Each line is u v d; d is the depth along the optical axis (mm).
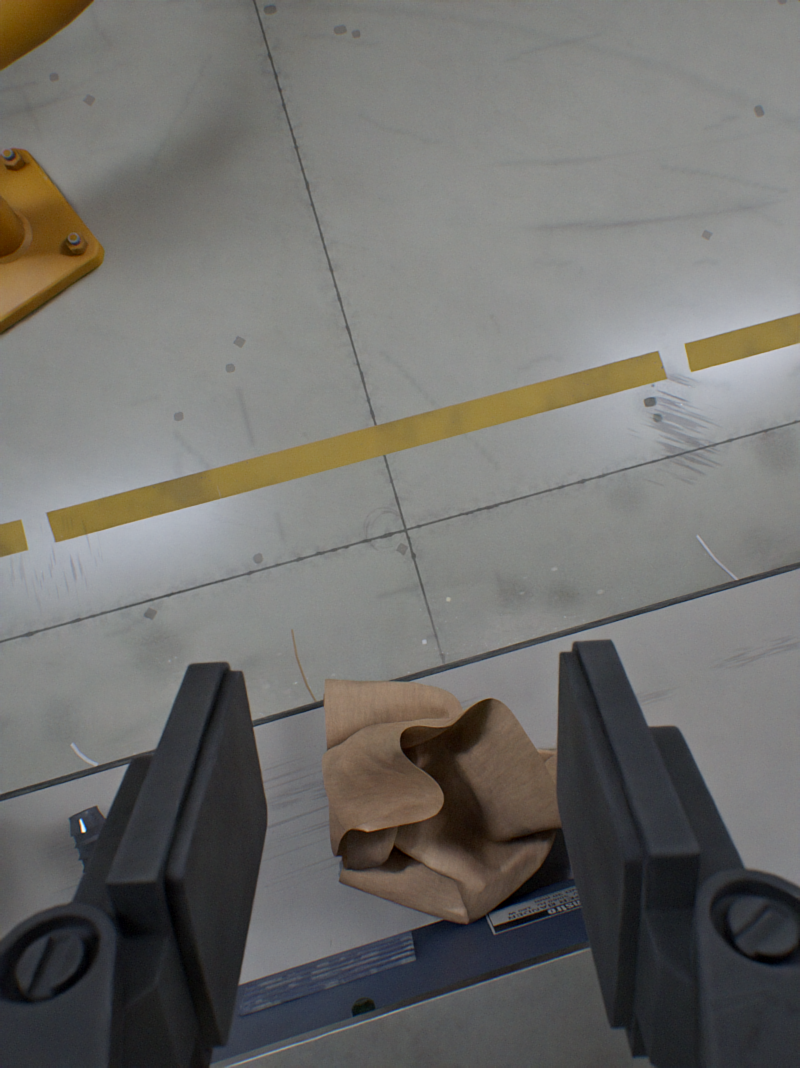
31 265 1315
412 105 1416
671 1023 84
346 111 1409
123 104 1392
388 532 1318
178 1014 89
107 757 1254
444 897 494
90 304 1345
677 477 1352
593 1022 366
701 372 1377
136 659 1275
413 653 1295
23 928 83
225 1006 100
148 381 1333
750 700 558
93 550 1294
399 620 1301
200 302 1354
